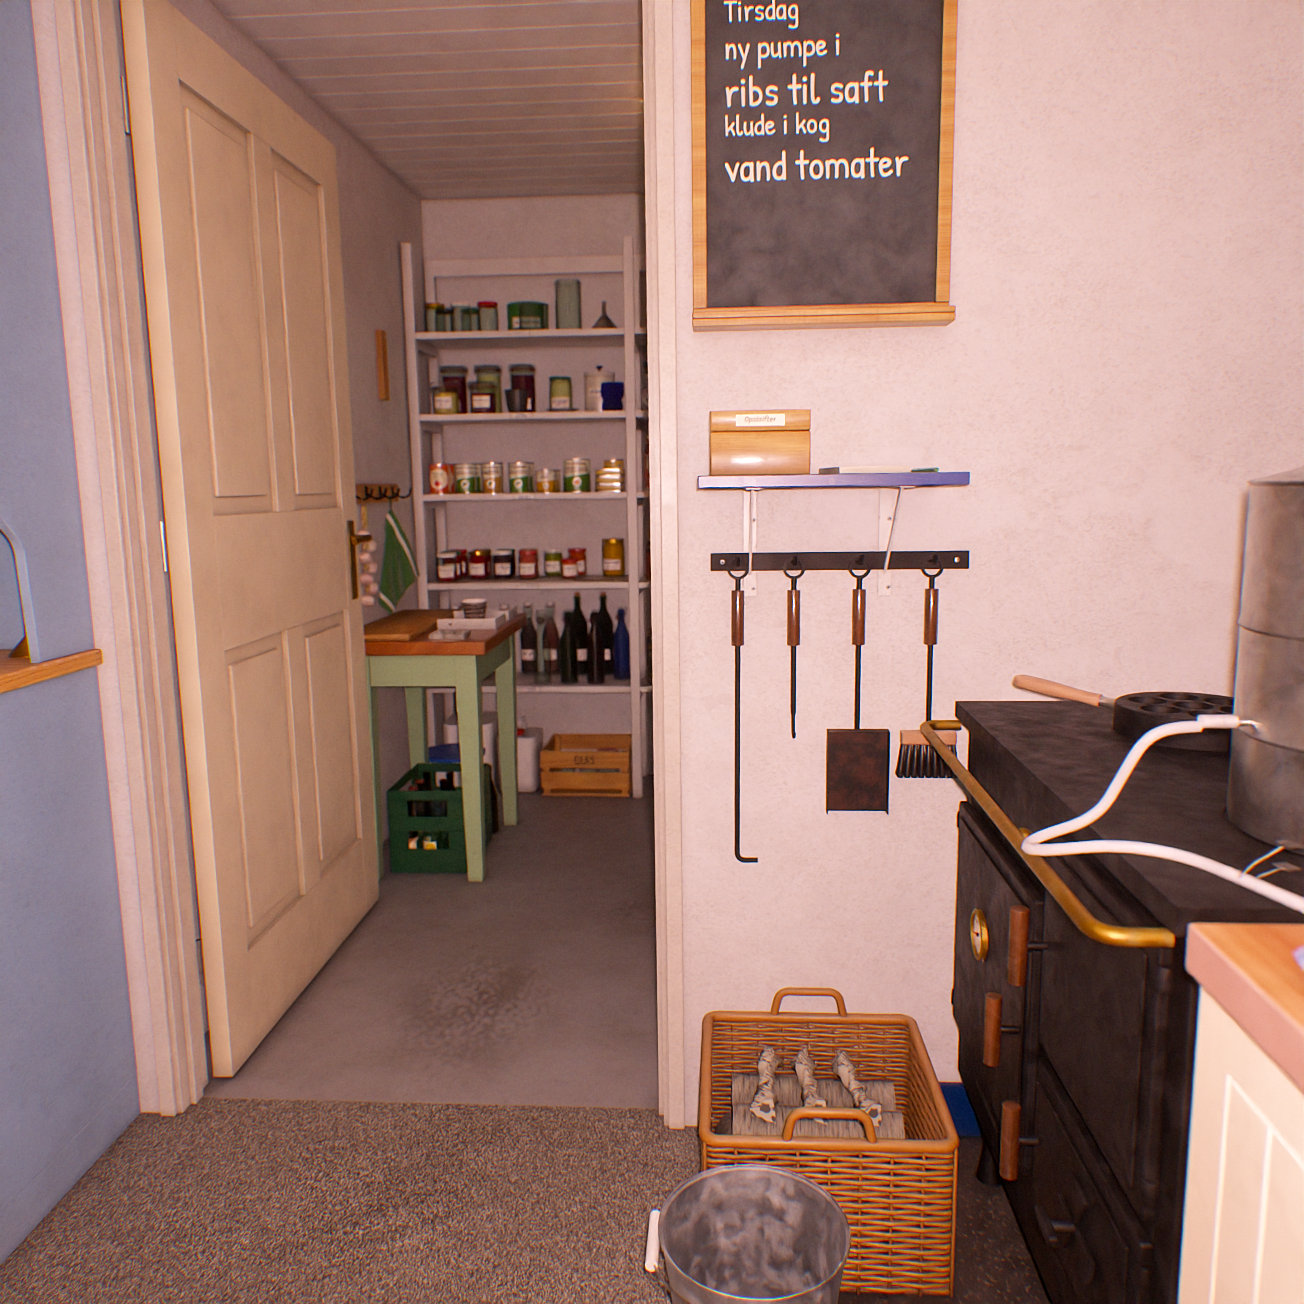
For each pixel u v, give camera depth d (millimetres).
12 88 1608
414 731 3533
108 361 1736
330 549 2576
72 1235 1632
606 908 2856
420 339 3652
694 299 1646
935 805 1765
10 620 1805
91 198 1691
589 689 3801
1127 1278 975
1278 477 978
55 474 1708
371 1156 1814
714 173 1623
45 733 1680
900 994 1821
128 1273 1551
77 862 1761
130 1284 1529
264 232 2211
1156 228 1602
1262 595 994
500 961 2548
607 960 2545
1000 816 1180
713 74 1601
